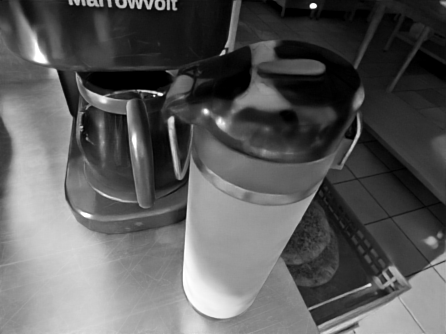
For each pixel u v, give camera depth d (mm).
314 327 286
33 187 354
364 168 1868
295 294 307
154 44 191
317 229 969
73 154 356
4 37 182
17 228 313
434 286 1327
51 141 415
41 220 324
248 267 186
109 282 288
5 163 374
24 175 365
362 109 1986
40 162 384
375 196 1695
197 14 191
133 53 191
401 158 1662
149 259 311
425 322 1199
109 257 306
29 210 331
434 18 1367
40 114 453
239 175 127
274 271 322
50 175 371
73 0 160
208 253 185
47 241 308
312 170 126
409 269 1371
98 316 265
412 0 1601
